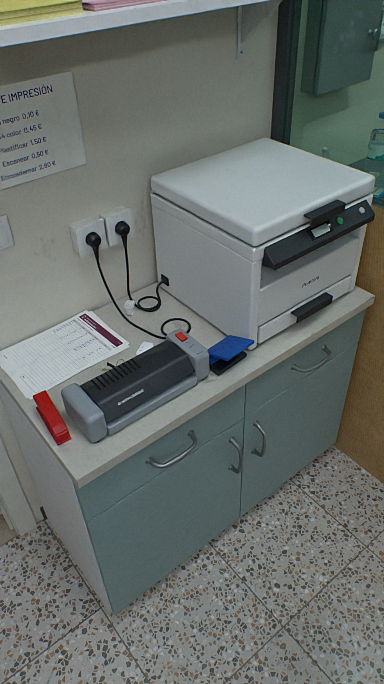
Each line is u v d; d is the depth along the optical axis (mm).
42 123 1178
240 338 1320
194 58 1346
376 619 1587
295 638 1554
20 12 829
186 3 965
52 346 1409
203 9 993
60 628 1598
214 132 1506
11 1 897
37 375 1324
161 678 1486
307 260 1348
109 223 1381
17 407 1297
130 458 1199
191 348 1258
